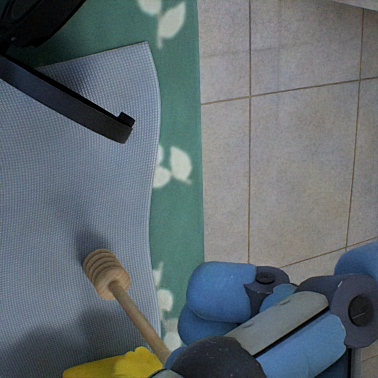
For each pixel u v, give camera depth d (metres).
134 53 0.311
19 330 0.346
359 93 1.550
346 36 1.464
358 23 1.464
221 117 1.404
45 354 0.359
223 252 1.558
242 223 1.548
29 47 0.288
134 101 0.322
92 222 0.339
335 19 1.432
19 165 0.308
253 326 0.106
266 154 1.497
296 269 1.692
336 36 1.452
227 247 1.557
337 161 1.604
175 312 0.390
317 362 0.104
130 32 0.307
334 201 1.655
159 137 0.337
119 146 0.328
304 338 0.104
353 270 0.117
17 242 0.325
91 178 0.329
